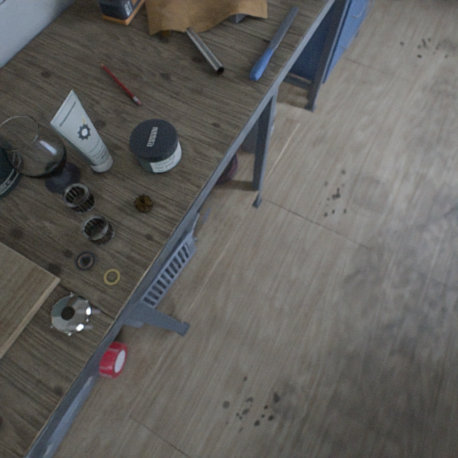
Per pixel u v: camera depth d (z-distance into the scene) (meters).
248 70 0.740
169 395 1.286
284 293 1.437
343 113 1.820
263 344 1.356
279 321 1.391
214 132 0.674
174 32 0.792
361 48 2.014
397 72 1.934
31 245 0.582
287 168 1.685
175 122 0.685
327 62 1.518
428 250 1.505
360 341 1.356
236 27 0.796
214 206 1.417
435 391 1.281
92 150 0.576
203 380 1.305
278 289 1.444
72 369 0.502
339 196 1.617
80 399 1.078
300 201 1.611
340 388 1.288
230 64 0.748
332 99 1.860
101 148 0.594
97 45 0.778
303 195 1.623
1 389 0.493
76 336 0.521
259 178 1.343
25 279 0.540
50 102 0.711
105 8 0.777
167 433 1.235
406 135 1.757
